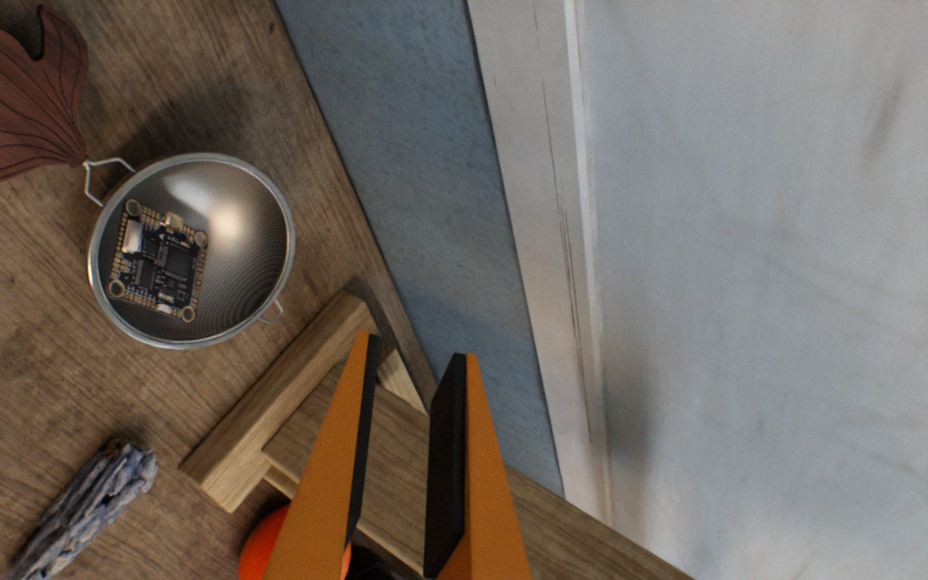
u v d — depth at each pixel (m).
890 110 0.180
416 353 0.506
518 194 0.293
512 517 0.104
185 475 0.363
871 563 0.357
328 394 0.393
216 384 0.364
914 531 0.313
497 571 0.097
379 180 0.370
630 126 0.237
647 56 0.212
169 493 0.369
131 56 0.263
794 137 0.203
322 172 0.362
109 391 0.315
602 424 0.415
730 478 0.381
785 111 0.198
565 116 0.242
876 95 0.179
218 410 0.373
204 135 0.300
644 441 0.411
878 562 0.352
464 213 0.343
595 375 0.372
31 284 0.268
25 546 0.312
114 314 0.272
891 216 0.203
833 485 0.325
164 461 0.357
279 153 0.336
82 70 0.235
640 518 0.510
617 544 0.326
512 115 0.259
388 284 0.446
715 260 0.261
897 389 0.254
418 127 0.312
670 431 0.382
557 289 0.330
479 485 0.106
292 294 0.381
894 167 0.191
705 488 0.408
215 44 0.287
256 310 0.307
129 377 0.320
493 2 0.224
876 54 0.172
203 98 0.293
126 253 0.271
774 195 0.222
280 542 0.091
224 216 0.310
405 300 0.471
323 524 0.094
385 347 0.425
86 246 0.259
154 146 0.284
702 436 0.365
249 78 0.306
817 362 0.269
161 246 0.284
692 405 0.348
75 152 0.243
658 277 0.289
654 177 0.248
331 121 0.354
